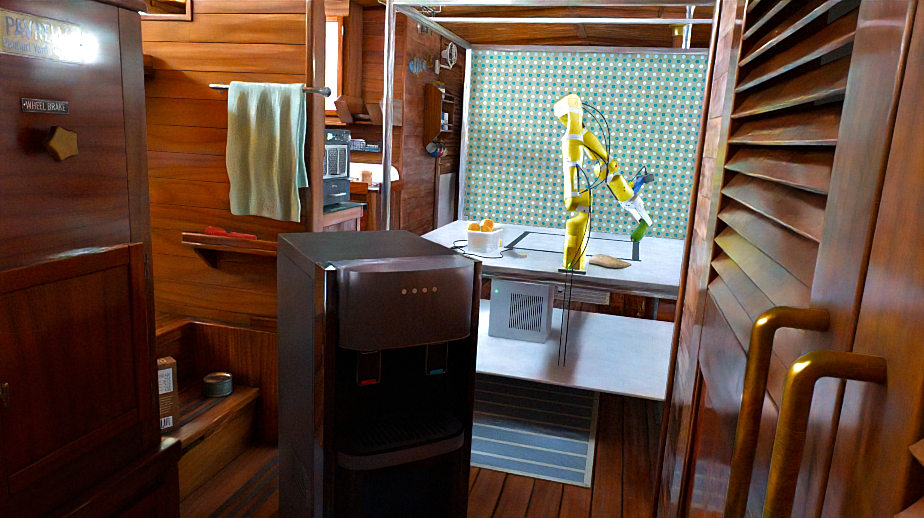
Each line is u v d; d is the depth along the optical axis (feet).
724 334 2.468
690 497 3.081
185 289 7.008
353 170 13.624
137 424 4.030
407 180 13.839
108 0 3.432
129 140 3.725
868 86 1.236
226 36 6.320
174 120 6.650
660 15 11.734
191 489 5.878
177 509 4.405
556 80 12.014
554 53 11.935
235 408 6.327
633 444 8.672
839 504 1.166
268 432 6.869
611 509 7.102
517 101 12.284
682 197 11.782
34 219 3.170
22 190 3.091
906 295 0.989
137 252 3.788
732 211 2.745
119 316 3.722
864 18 1.297
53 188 3.259
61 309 3.322
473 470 7.769
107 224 3.628
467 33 16.159
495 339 10.510
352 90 12.860
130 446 3.989
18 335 3.093
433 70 14.856
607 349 10.313
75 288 3.395
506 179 12.623
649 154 11.802
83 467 3.636
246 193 6.327
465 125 12.554
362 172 12.400
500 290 10.455
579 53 11.813
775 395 1.690
